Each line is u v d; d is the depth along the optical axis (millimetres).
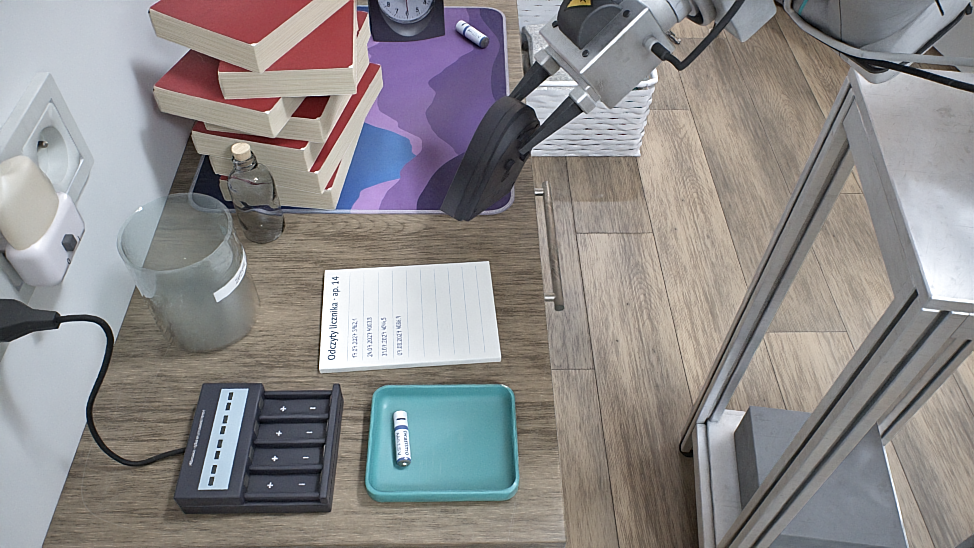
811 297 1774
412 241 700
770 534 1017
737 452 1334
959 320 638
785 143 2137
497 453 560
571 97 606
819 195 950
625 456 1500
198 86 632
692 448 1484
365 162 767
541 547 529
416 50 898
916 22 566
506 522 529
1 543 469
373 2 876
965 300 620
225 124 637
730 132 2164
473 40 901
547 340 631
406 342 618
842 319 1733
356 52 671
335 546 519
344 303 642
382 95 840
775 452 1237
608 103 618
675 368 1637
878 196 742
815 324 1723
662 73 2344
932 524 1422
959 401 1598
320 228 709
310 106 660
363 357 607
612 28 582
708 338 1691
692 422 1417
